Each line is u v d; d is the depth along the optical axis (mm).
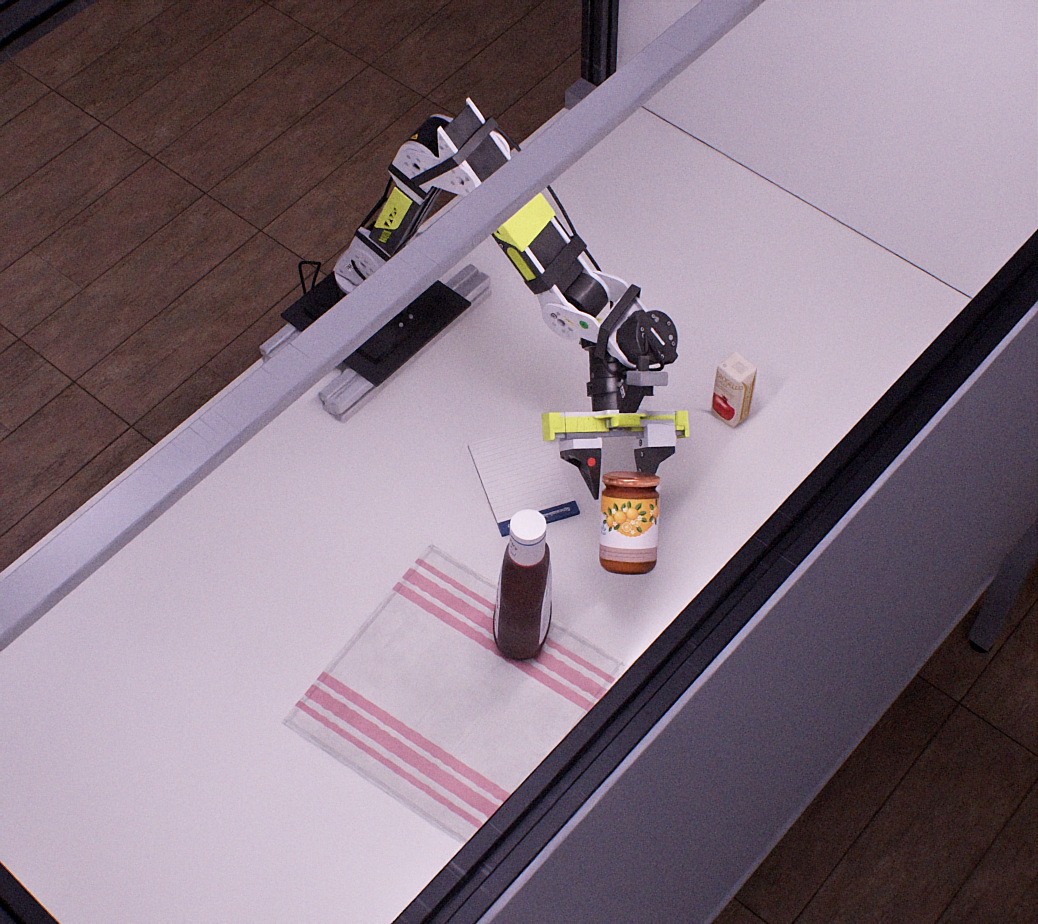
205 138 3420
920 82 1987
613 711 1042
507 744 1827
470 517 2005
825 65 2084
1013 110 1912
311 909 1725
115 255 3237
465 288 2167
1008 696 2621
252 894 1737
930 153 2056
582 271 1838
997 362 1211
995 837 2487
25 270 3221
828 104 2128
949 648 2674
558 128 1328
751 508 2000
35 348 3104
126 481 1138
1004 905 2424
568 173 2340
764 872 2465
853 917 2421
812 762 1659
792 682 1304
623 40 2342
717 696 1107
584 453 1825
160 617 1937
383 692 1869
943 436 1211
